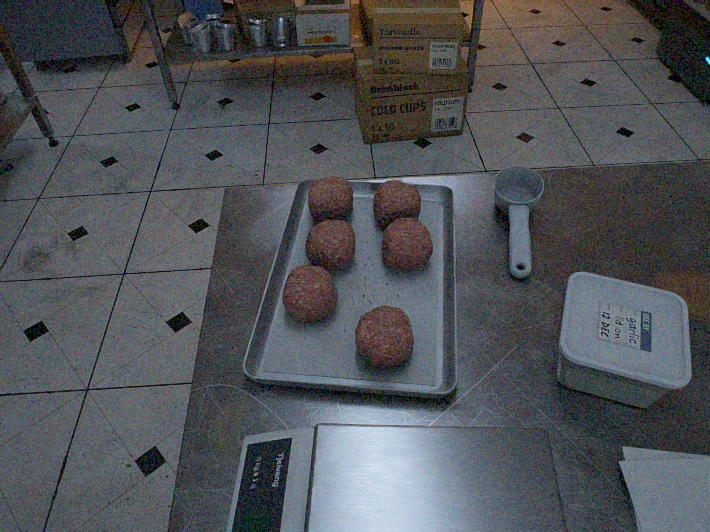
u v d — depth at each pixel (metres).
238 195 0.707
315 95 2.625
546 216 0.664
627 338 0.465
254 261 0.622
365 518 0.366
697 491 0.422
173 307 1.720
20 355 1.604
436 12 2.053
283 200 0.697
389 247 0.576
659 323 0.476
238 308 0.575
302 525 0.379
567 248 0.625
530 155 2.241
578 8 3.298
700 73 2.461
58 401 1.493
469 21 3.191
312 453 0.401
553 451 0.457
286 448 0.422
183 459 0.460
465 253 0.623
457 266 0.609
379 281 0.591
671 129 2.354
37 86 2.774
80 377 1.546
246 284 0.598
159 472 1.348
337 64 2.846
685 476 0.431
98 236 1.961
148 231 1.973
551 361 0.519
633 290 0.503
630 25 3.113
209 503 0.434
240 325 0.559
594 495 0.431
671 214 0.661
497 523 0.362
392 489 0.379
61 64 2.942
